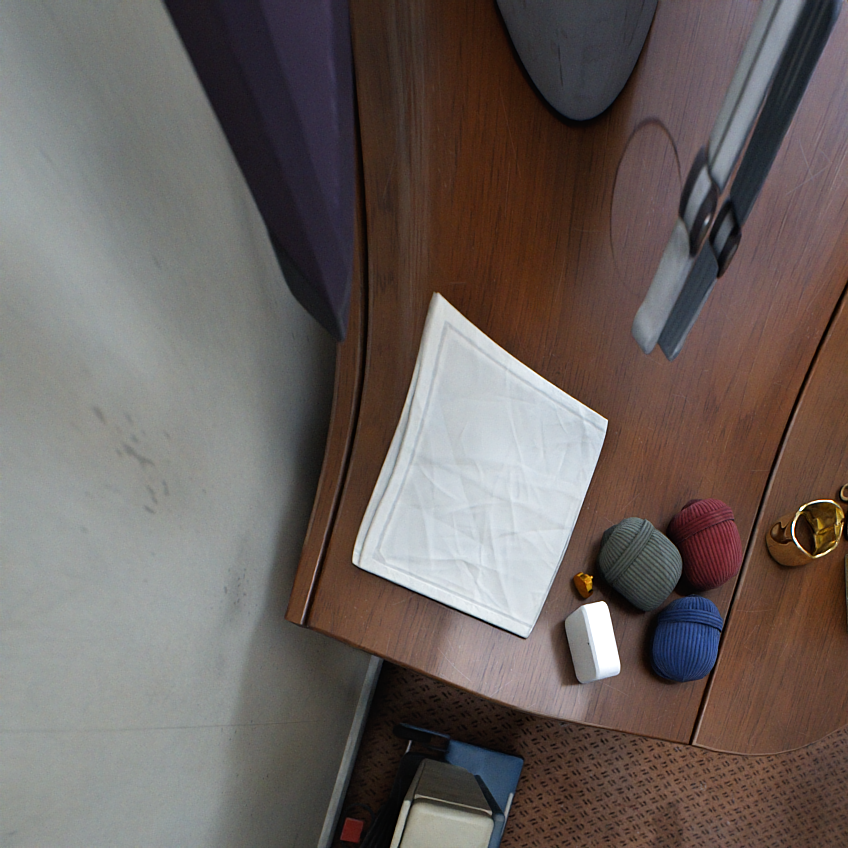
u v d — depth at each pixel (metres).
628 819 1.324
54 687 0.264
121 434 0.273
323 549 0.420
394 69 0.418
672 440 0.488
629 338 0.468
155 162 0.313
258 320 0.370
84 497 0.258
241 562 0.377
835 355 0.524
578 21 0.421
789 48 0.306
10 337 0.242
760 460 0.515
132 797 0.335
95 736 0.291
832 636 0.560
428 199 0.422
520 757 1.194
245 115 0.244
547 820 1.263
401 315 0.419
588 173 0.451
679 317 0.342
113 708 0.295
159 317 0.297
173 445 0.298
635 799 1.324
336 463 0.416
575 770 1.271
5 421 0.238
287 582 0.473
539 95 0.440
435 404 0.422
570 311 0.453
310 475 0.464
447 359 0.422
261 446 0.375
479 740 1.197
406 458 0.419
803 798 1.469
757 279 0.495
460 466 0.431
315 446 0.462
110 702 0.292
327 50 0.284
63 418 0.253
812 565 0.544
